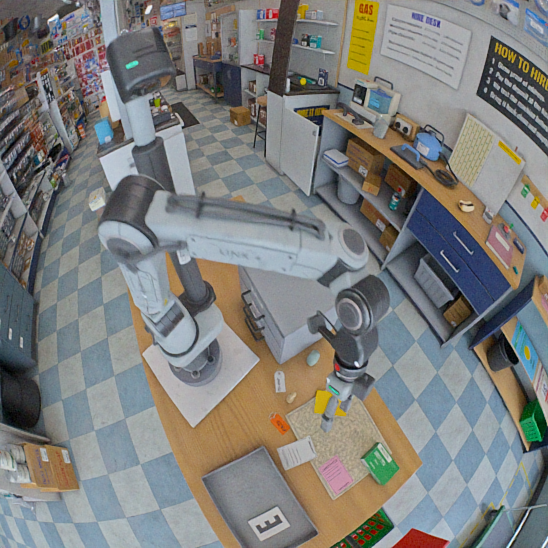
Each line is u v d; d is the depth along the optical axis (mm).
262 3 2190
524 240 986
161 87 205
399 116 1570
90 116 4887
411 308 1692
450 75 1023
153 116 1517
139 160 274
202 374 613
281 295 578
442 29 835
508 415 1061
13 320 1046
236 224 203
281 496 470
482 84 836
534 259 927
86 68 3983
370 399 631
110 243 177
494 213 1113
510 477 708
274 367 689
